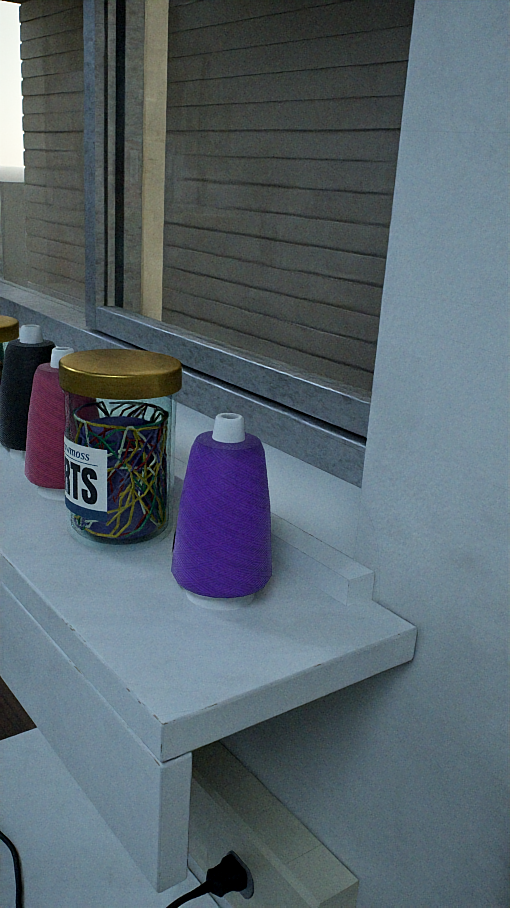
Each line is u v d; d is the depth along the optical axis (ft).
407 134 1.388
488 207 1.280
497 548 1.364
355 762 1.756
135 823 1.349
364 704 1.703
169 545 1.798
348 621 1.534
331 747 1.817
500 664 1.395
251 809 1.978
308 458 2.202
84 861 2.464
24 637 1.670
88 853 2.494
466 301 1.340
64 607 1.520
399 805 1.661
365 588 1.608
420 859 1.634
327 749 1.830
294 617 1.536
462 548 1.425
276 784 2.022
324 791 1.863
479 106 1.266
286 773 1.978
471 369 1.353
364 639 1.477
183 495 1.510
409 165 1.394
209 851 2.077
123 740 1.339
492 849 1.473
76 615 1.495
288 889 1.800
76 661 1.456
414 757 1.603
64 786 2.756
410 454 1.492
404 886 1.686
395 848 1.691
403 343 1.466
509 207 1.249
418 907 1.660
